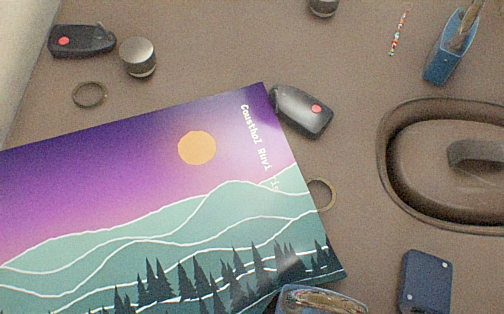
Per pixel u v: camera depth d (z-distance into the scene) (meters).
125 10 0.492
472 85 0.470
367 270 0.376
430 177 0.420
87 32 0.457
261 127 0.431
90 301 0.352
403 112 0.459
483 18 0.512
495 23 0.509
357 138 0.434
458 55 0.423
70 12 0.488
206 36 0.480
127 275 0.362
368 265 0.378
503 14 0.513
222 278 0.365
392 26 0.500
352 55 0.479
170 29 0.482
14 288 0.356
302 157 0.420
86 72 0.453
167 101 0.440
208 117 0.433
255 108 0.439
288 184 0.404
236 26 0.488
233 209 0.392
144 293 0.357
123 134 0.420
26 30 0.478
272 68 0.465
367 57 0.479
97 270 0.363
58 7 0.506
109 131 0.421
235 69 0.462
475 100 0.462
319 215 0.395
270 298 0.343
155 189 0.397
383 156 0.437
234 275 0.366
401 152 0.435
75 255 0.368
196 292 0.359
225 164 0.411
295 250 0.378
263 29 0.488
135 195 0.393
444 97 0.462
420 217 0.401
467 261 0.384
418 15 0.509
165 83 0.450
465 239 0.394
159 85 0.448
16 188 0.391
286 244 0.380
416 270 0.361
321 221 0.393
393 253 0.384
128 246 0.373
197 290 0.360
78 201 0.388
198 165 0.409
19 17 0.475
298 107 0.427
